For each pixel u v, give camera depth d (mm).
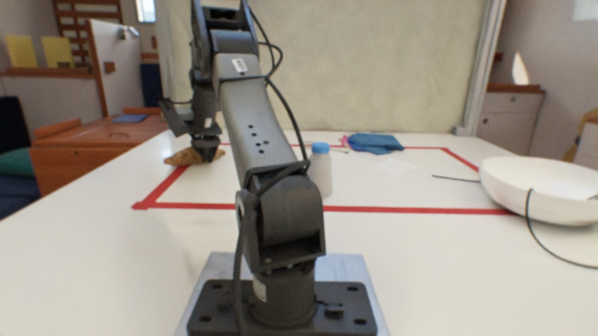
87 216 546
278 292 289
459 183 741
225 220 545
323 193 641
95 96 2031
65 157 1355
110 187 666
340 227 532
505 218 579
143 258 438
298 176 310
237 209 308
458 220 567
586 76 1834
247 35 436
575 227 553
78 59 2537
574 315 358
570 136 1934
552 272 432
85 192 639
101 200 607
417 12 1111
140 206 586
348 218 563
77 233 494
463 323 343
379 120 1236
